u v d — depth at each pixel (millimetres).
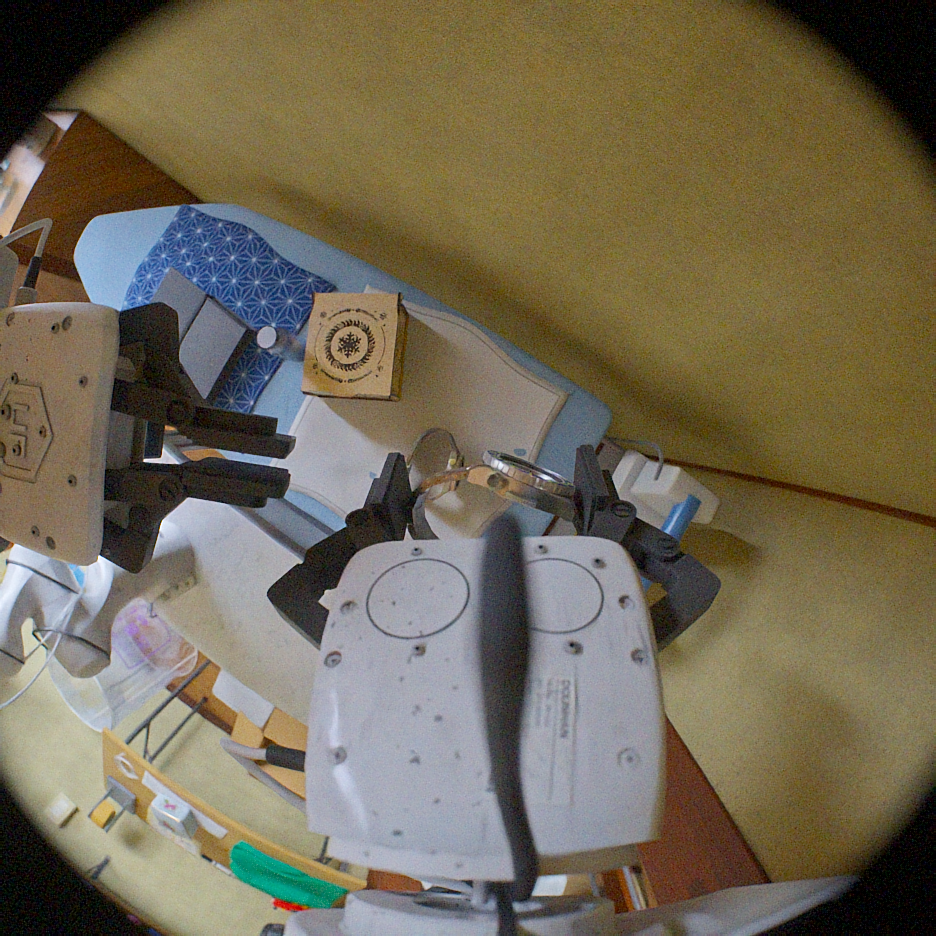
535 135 193
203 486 127
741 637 422
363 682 92
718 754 339
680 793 338
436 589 115
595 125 160
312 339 438
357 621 109
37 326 84
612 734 76
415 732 79
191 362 472
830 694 257
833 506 376
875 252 108
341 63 177
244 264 478
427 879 81
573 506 176
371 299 435
